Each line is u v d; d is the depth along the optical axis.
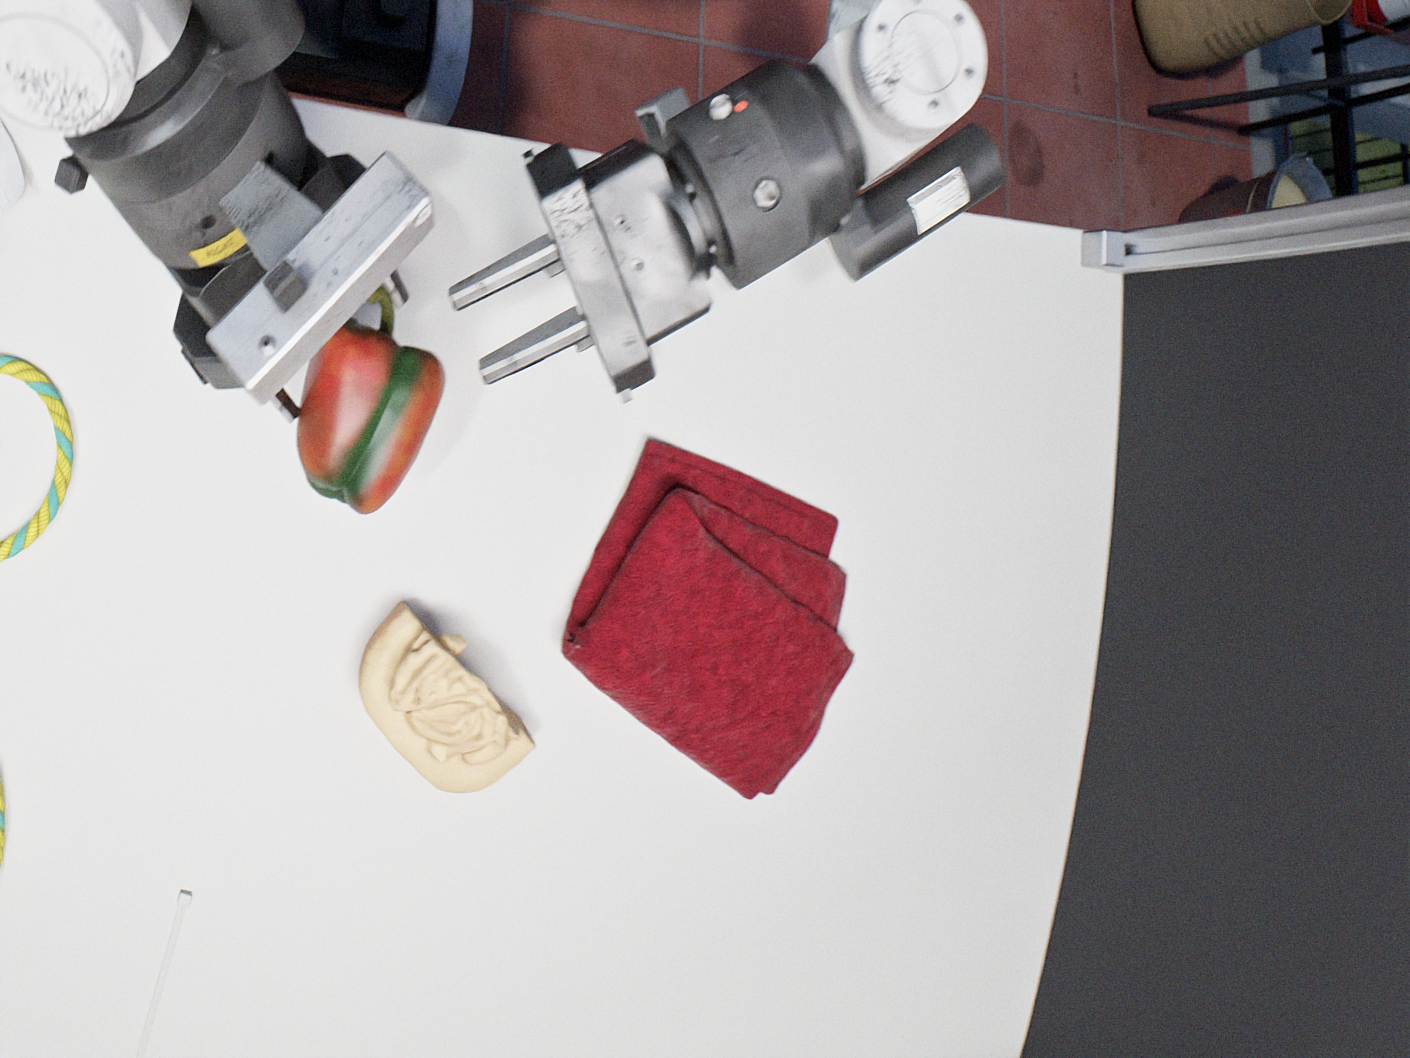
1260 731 0.434
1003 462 0.638
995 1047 0.521
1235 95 1.353
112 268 0.621
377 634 0.565
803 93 0.452
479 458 0.614
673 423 0.628
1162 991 0.424
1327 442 0.449
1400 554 0.370
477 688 0.528
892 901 0.553
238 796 0.551
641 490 0.602
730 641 0.566
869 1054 0.521
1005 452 0.640
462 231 0.646
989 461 0.637
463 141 0.659
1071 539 0.627
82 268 0.620
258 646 0.576
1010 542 0.624
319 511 0.598
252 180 0.391
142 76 0.363
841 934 0.546
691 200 0.469
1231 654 0.480
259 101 0.398
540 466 0.615
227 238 0.403
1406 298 0.410
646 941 0.542
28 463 0.589
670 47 1.476
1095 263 0.663
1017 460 0.639
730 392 0.636
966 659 0.601
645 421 0.627
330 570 0.590
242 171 0.393
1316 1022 0.301
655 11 1.487
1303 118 1.367
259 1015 0.515
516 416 0.622
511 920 0.542
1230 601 0.495
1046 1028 0.507
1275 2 1.250
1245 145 1.554
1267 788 0.412
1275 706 0.429
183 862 0.538
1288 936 0.350
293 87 1.412
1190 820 0.464
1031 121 1.511
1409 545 0.366
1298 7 1.205
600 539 0.603
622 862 0.555
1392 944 0.277
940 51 0.416
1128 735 0.548
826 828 0.566
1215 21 1.379
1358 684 0.372
